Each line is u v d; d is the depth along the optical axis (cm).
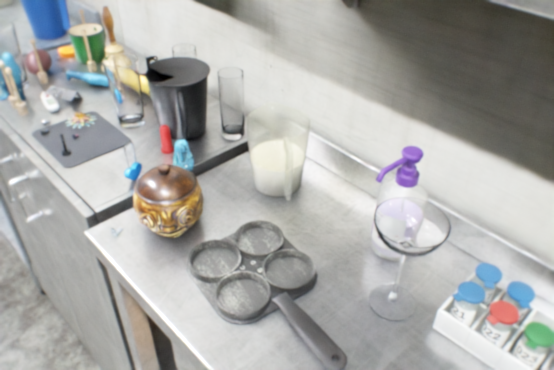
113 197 91.2
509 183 72.6
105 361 141.6
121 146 103.7
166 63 105.4
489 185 75.2
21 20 158.3
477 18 65.8
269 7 94.1
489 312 67.9
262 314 71.2
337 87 89.9
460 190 79.5
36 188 109.1
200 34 114.8
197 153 102.6
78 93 118.0
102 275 96.8
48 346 169.8
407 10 72.9
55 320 178.1
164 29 125.7
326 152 97.1
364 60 82.7
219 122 112.3
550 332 60.7
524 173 70.2
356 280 76.8
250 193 92.8
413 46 74.7
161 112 102.3
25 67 132.2
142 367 104.8
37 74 126.7
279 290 73.8
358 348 67.5
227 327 69.7
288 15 91.3
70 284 130.3
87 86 124.5
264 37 98.8
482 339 64.3
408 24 73.8
